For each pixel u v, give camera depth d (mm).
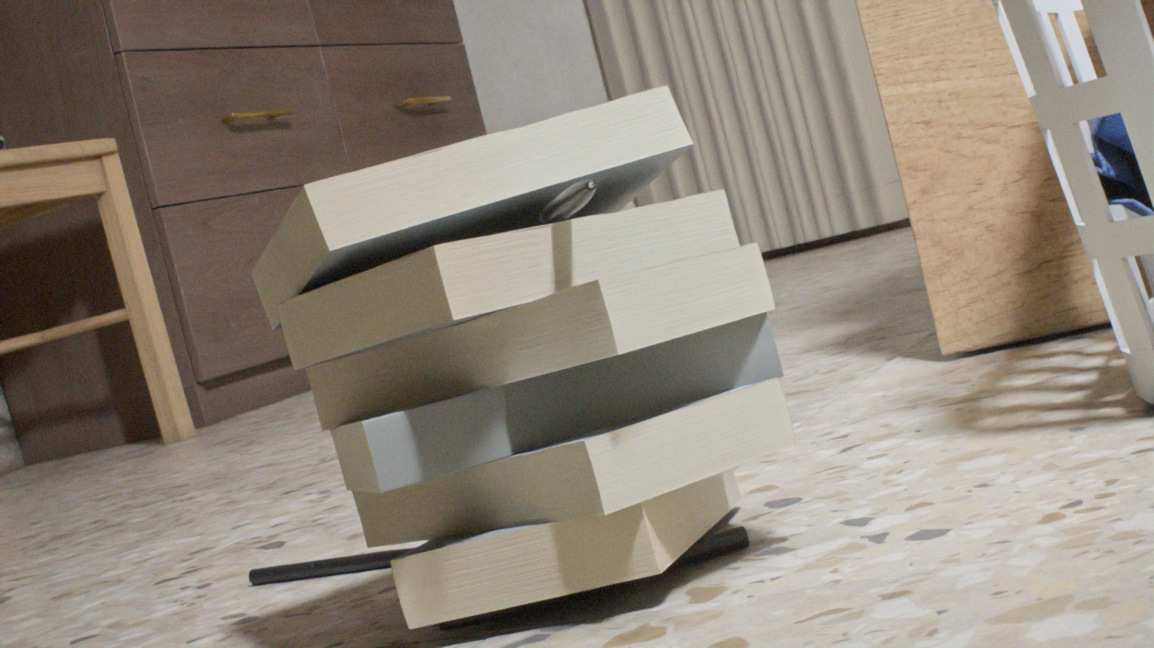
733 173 3469
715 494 777
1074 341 1102
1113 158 808
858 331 1541
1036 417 859
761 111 3441
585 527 662
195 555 1151
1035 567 569
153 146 2642
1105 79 724
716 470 680
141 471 2051
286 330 719
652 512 667
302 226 692
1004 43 1114
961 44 1126
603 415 694
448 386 698
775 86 3402
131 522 1476
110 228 2426
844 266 2601
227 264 2754
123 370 2713
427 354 703
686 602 655
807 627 572
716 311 689
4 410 2844
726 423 688
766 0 3377
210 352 2671
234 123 2844
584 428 692
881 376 1183
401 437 671
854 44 3332
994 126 1126
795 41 3379
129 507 1621
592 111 737
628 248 718
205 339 2666
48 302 2760
